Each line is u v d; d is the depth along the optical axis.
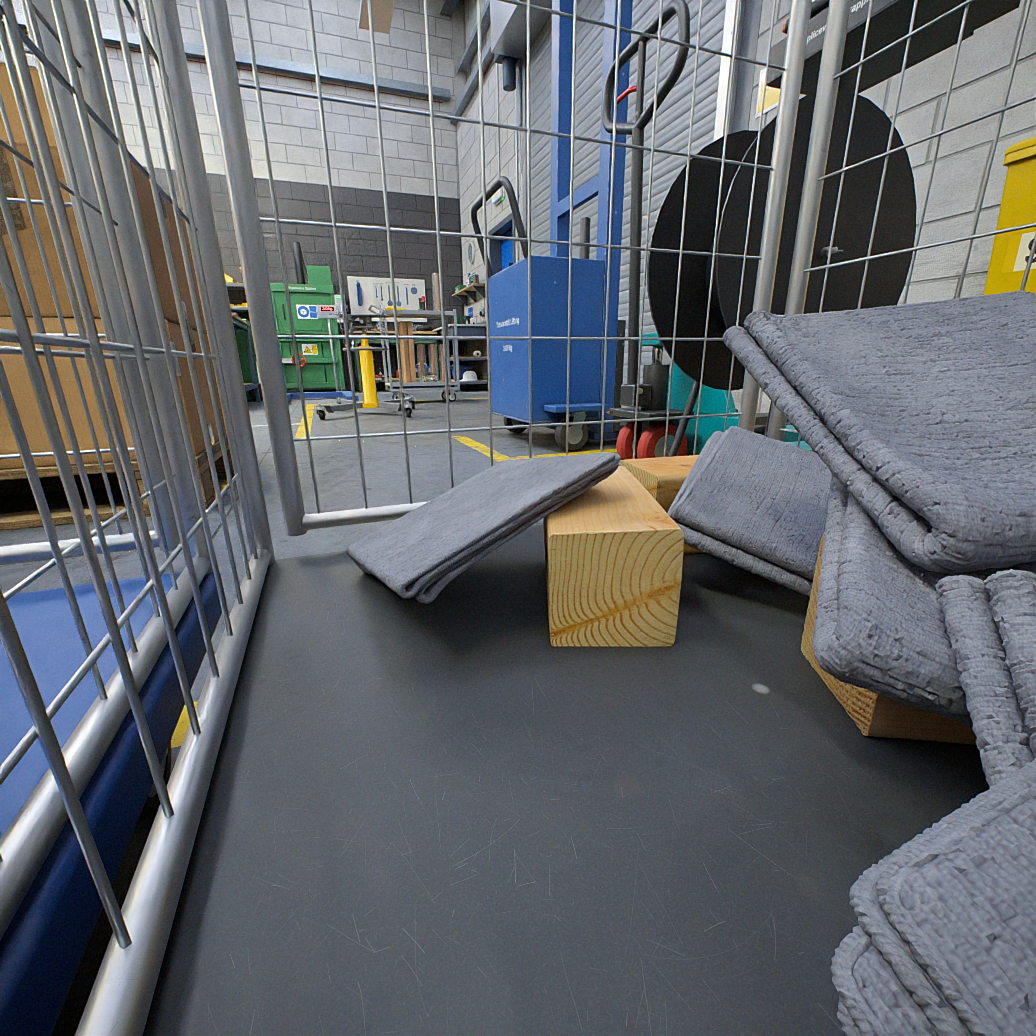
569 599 0.337
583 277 2.044
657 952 0.167
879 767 0.241
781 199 0.616
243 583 0.416
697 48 0.537
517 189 5.741
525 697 0.296
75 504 0.157
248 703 0.294
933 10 0.794
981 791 0.227
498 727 0.272
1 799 0.230
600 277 2.069
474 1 6.819
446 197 7.820
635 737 0.263
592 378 2.188
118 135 0.243
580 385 2.178
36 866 0.187
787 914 0.178
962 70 1.867
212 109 6.546
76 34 0.349
